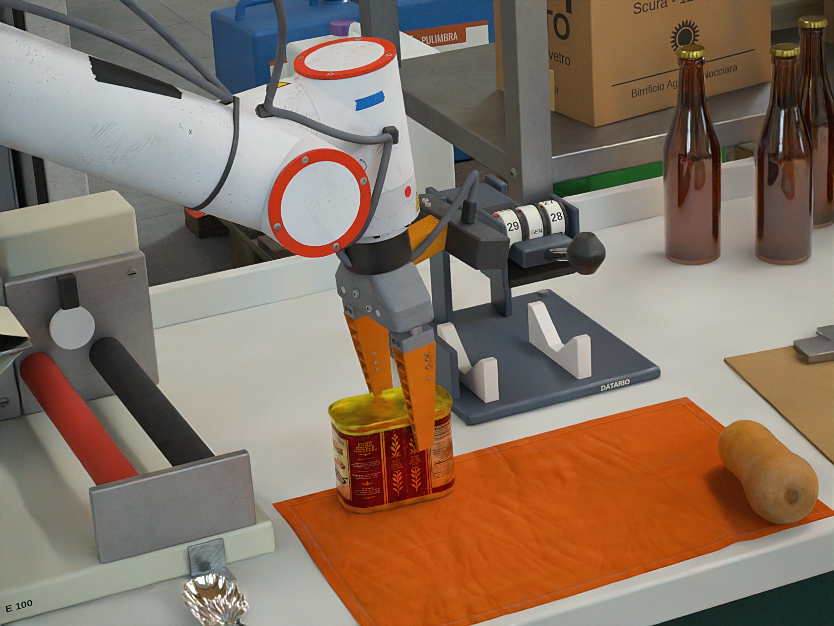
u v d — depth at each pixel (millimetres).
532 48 2278
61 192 3851
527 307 2132
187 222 4968
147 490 1662
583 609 1637
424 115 2549
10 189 3978
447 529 1751
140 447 1854
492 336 2072
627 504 1772
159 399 1799
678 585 1669
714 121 2418
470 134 2436
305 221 1502
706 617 2084
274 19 4598
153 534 1677
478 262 1696
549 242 1926
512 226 1926
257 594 1674
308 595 1669
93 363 1914
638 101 2442
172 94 1451
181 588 1689
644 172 4563
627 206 2354
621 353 2019
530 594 1650
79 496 1776
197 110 1458
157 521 1675
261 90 1615
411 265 1707
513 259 1934
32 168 3925
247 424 1953
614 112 2428
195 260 4788
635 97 2438
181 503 1678
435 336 1961
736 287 2181
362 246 1686
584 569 1680
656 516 1751
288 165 1482
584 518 1754
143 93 1432
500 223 1915
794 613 1923
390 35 2654
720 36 2479
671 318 2119
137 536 1672
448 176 4381
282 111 1564
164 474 1664
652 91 2449
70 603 1668
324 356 2082
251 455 1895
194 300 2173
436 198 1789
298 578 1694
